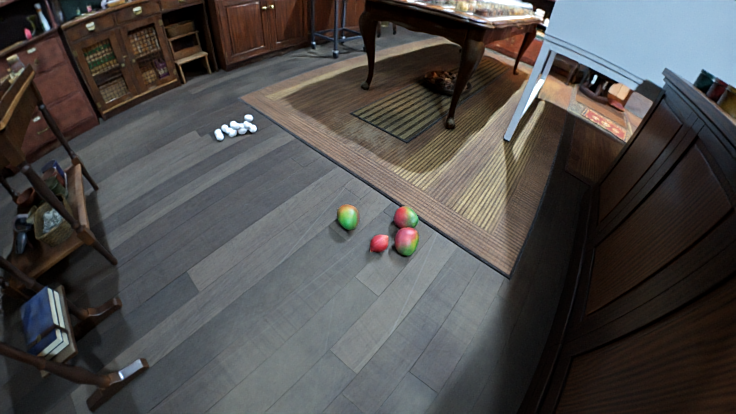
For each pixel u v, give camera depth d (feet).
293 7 7.937
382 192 4.349
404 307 3.044
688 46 2.395
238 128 5.062
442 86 7.403
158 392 1.953
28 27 2.884
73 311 1.917
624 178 3.154
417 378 2.462
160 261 3.055
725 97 1.447
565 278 3.398
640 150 2.948
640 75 3.212
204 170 4.383
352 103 6.399
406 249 3.412
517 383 2.393
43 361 1.065
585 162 5.685
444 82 7.103
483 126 6.228
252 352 2.485
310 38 9.260
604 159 5.943
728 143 1.117
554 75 11.011
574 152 5.948
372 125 5.746
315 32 9.003
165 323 2.504
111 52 4.902
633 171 2.934
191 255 3.203
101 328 2.234
